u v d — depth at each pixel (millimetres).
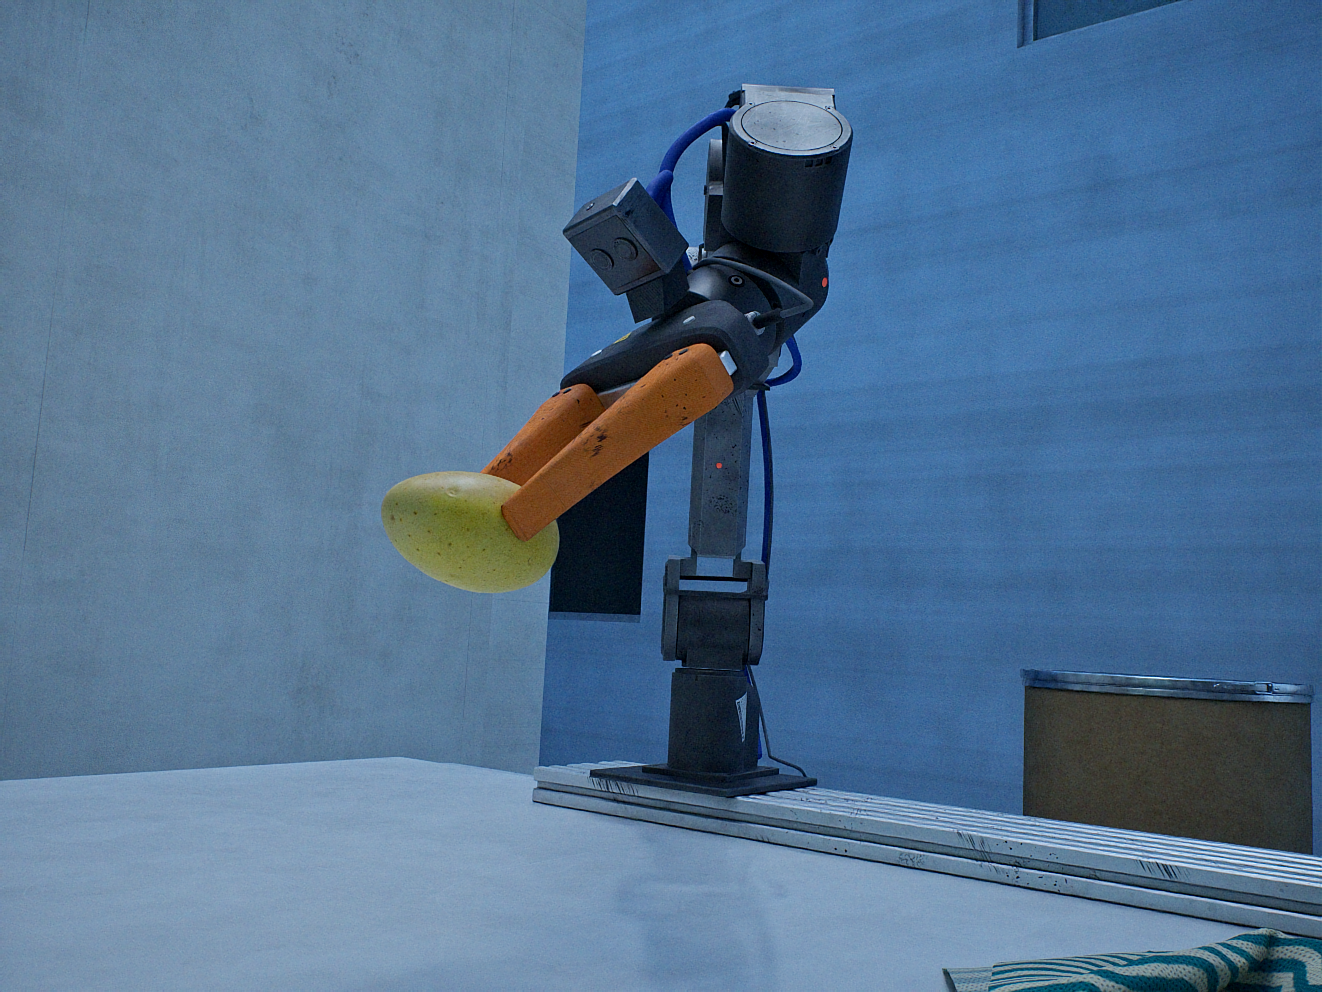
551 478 466
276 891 632
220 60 2032
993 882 762
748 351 506
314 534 2156
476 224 2512
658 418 487
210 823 828
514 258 2602
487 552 453
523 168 2635
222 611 2002
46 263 1784
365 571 2247
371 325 2277
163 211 1939
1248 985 483
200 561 1972
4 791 923
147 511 1900
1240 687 2193
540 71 2690
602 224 534
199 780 1041
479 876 698
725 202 573
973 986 480
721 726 952
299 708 2119
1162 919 678
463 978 492
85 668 1812
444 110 2448
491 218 2549
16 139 1754
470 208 2499
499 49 2585
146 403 1905
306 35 2177
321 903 610
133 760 1868
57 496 1786
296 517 2126
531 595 2611
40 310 1775
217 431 2005
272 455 2090
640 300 558
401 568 2317
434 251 2414
